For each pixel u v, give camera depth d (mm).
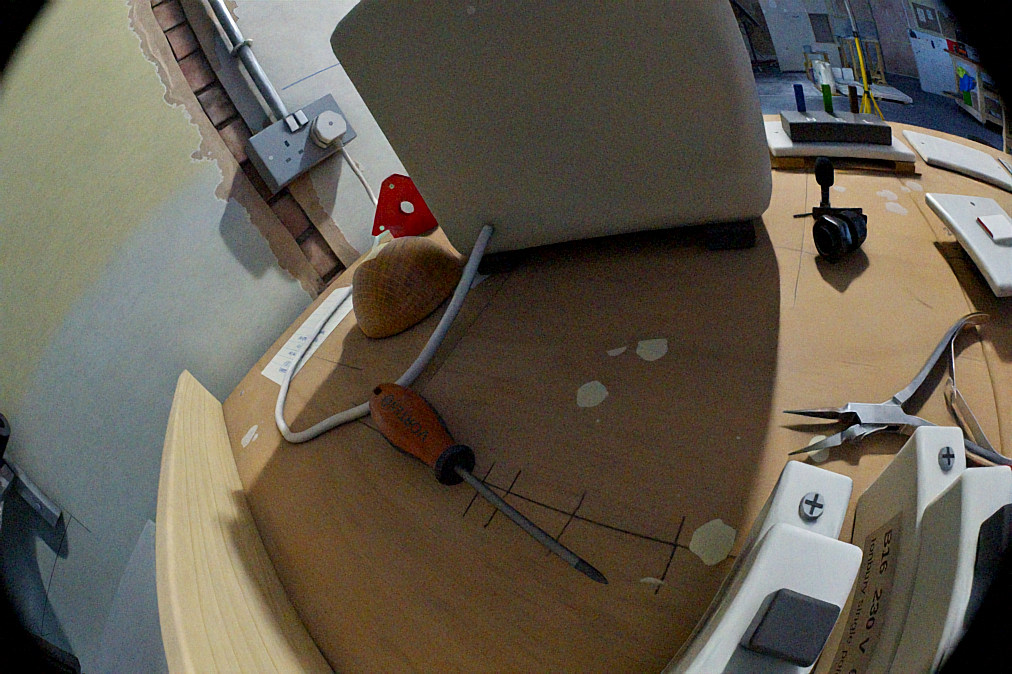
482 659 79
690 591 71
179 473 132
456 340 217
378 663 85
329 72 427
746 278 143
